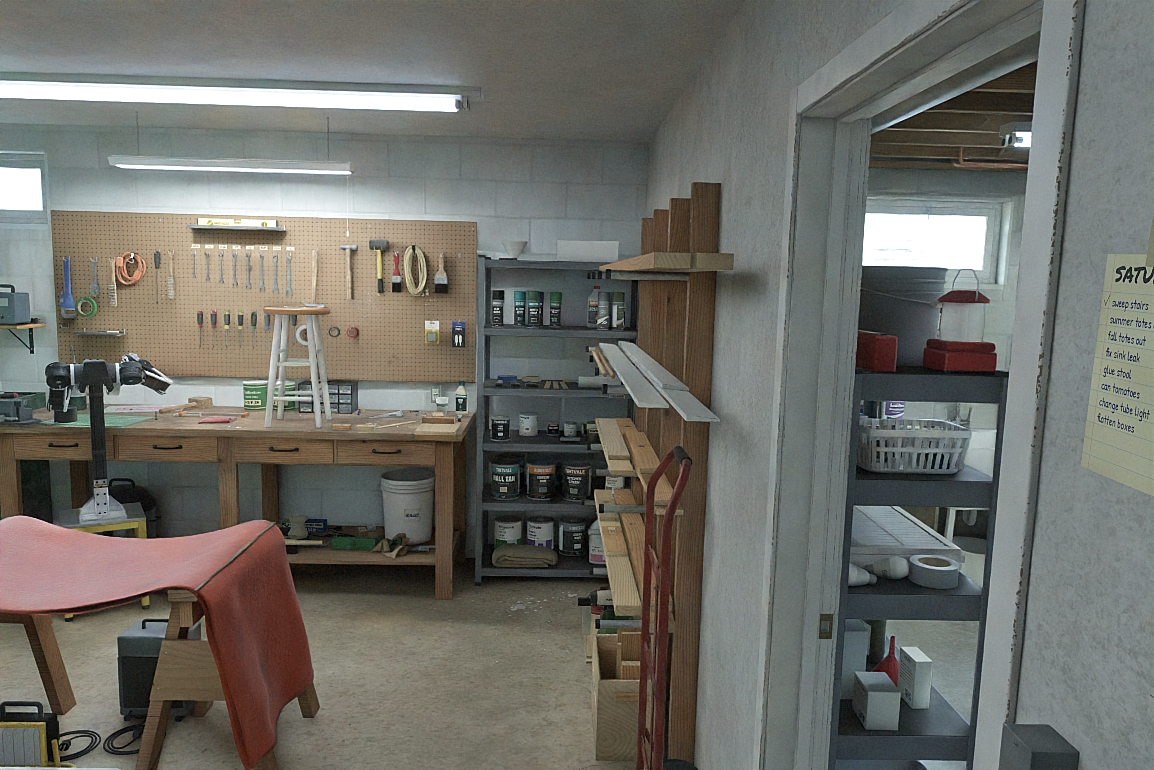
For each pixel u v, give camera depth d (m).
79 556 3.090
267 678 2.998
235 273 4.841
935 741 2.093
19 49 3.131
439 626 4.144
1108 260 0.792
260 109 4.174
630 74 3.275
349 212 4.877
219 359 4.945
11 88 3.512
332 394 4.819
